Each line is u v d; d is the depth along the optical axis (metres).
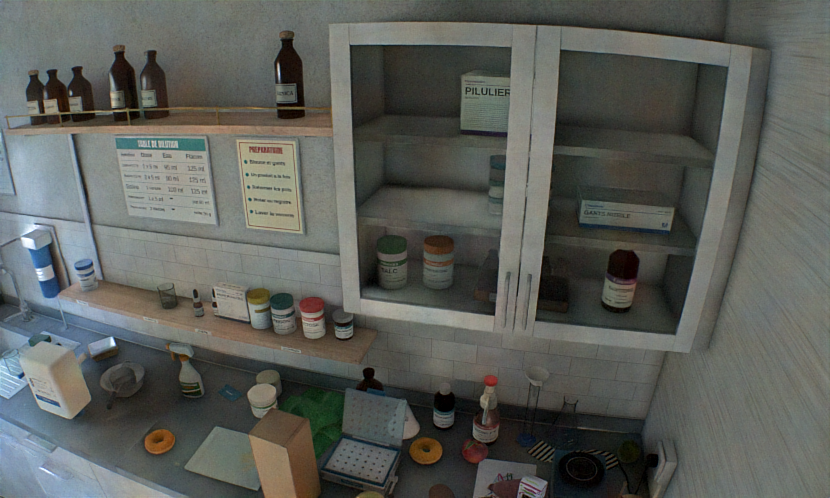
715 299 1.021
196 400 1.690
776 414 0.687
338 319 1.527
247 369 1.863
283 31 1.224
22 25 1.566
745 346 0.861
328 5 1.291
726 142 0.878
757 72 0.829
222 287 1.612
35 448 1.575
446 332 1.580
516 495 1.275
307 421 1.226
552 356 1.520
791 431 0.628
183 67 1.468
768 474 0.668
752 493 0.705
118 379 1.709
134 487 1.427
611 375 1.495
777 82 0.789
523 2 1.172
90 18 1.482
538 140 0.976
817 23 0.631
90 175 1.739
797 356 0.654
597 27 1.151
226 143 1.532
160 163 1.615
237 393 1.725
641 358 1.447
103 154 1.683
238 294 1.601
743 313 0.894
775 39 0.788
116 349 1.894
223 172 1.576
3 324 2.068
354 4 1.274
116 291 1.817
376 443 1.468
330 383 1.777
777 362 0.719
